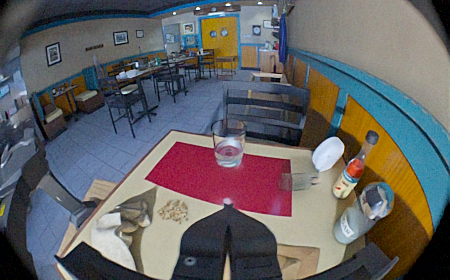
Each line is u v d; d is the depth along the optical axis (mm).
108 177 1181
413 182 76
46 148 1463
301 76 1194
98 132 1945
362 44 287
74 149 1529
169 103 2786
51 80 1876
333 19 461
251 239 51
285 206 252
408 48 95
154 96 3238
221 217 82
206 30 5087
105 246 151
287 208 247
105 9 2732
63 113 2339
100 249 143
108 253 144
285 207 250
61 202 161
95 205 268
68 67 2281
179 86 3263
